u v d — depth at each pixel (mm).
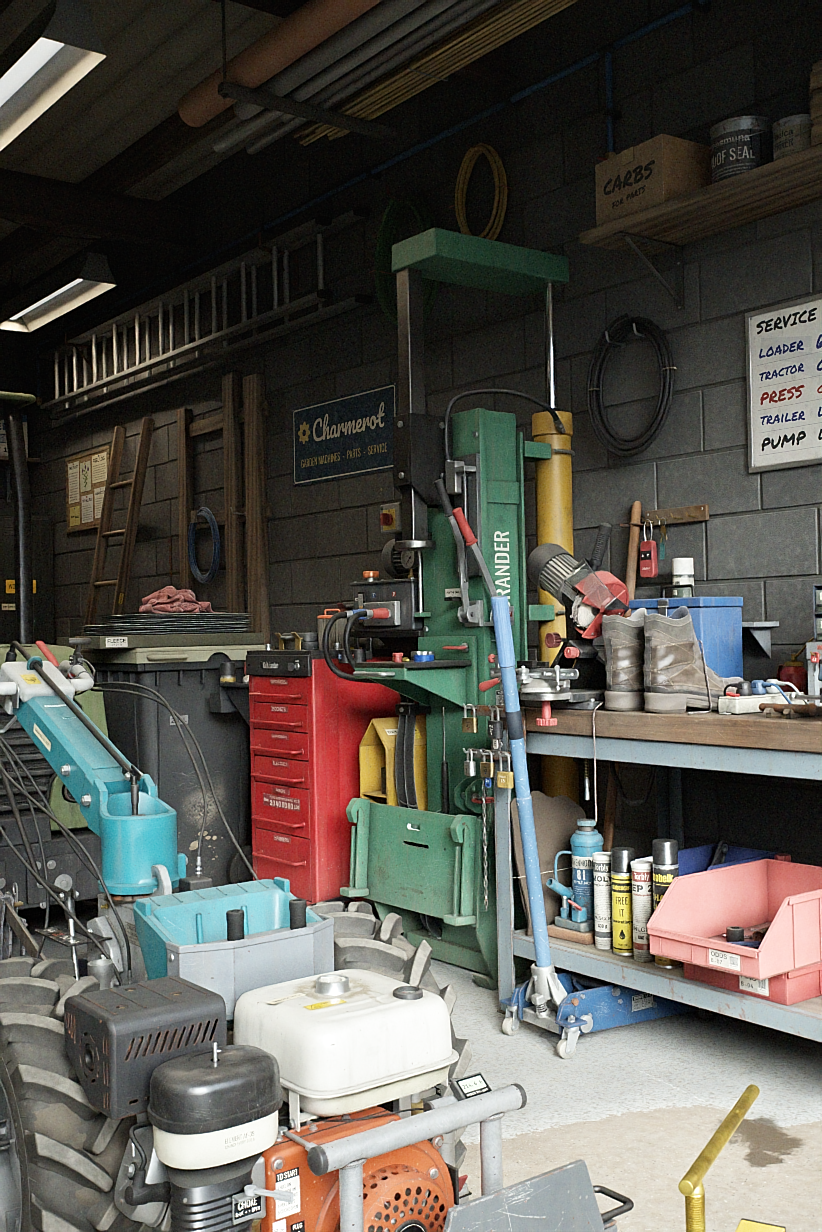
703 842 3934
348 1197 1590
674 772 3977
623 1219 2304
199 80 5367
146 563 7005
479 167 4743
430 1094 1912
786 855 3390
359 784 4492
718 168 3565
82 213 6135
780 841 3703
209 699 5132
